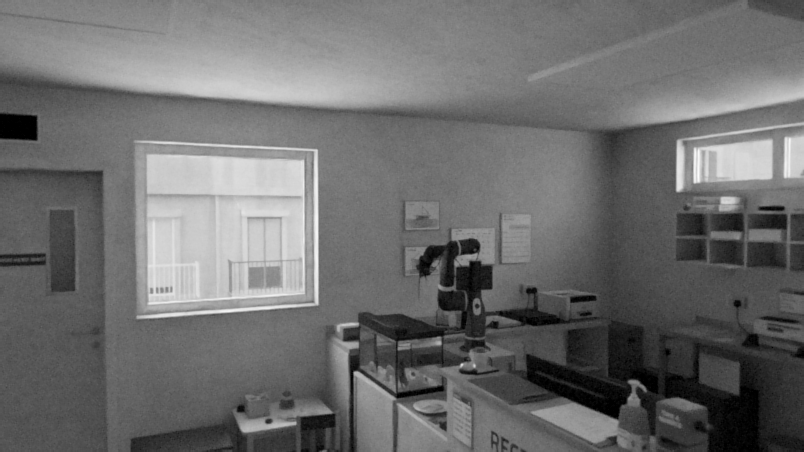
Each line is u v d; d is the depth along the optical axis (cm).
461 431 240.6
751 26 212.1
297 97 357.6
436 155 442.5
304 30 226.4
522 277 482.0
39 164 326.1
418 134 435.1
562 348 441.7
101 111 340.6
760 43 233.4
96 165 338.8
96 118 339.6
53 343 350.3
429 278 442.3
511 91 340.4
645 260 491.2
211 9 203.0
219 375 374.3
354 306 415.3
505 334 414.4
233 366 378.2
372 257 420.6
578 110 403.8
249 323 382.1
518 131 476.6
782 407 387.7
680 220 430.3
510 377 236.4
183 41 240.8
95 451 361.8
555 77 291.8
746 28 214.4
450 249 355.2
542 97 358.2
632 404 163.1
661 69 275.6
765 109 395.8
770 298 394.2
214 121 369.2
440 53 259.2
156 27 212.7
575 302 453.3
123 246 347.5
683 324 438.7
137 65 279.9
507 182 472.9
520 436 204.1
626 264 510.4
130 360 350.7
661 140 474.7
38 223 345.4
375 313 422.8
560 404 204.0
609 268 526.0
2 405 339.5
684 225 432.4
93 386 360.5
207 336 370.4
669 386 420.8
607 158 521.7
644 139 490.6
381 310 424.9
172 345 361.2
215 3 197.2
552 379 229.0
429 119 439.1
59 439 352.9
